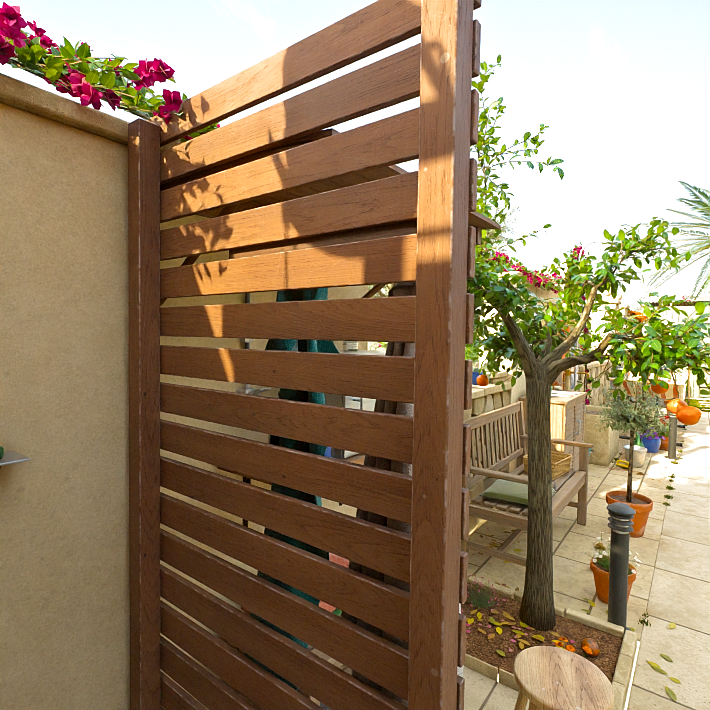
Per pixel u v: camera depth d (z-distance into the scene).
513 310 2.063
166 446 1.249
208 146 1.109
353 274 0.851
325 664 0.921
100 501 1.230
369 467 0.850
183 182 1.218
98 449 1.221
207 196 1.115
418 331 0.702
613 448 5.388
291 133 0.940
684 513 3.765
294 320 0.945
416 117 0.764
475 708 1.757
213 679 1.153
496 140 2.622
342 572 0.882
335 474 0.887
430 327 0.690
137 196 1.199
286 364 0.962
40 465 1.114
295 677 0.965
